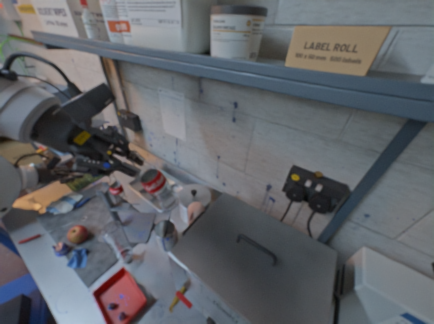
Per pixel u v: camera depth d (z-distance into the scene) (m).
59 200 0.815
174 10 0.348
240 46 0.326
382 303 0.419
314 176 0.502
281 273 0.386
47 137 0.284
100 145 0.326
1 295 1.151
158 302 0.538
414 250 0.469
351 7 0.332
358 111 0.396
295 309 0.338
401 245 0.481
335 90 0.222
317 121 0.452
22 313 1.028
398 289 0.417
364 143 0.417
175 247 0.423
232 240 0.443
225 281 0.370
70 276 0.585
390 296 0.405
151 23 0.389
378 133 0.394
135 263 0.623
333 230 0.552
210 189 0.827
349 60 0.241
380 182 0.437
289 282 0.373
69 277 0.583
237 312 0.332
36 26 1.121
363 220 0.506
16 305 1.035
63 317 0.507
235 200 0.546
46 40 0.628
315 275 0.386
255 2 0.410
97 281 0.576
